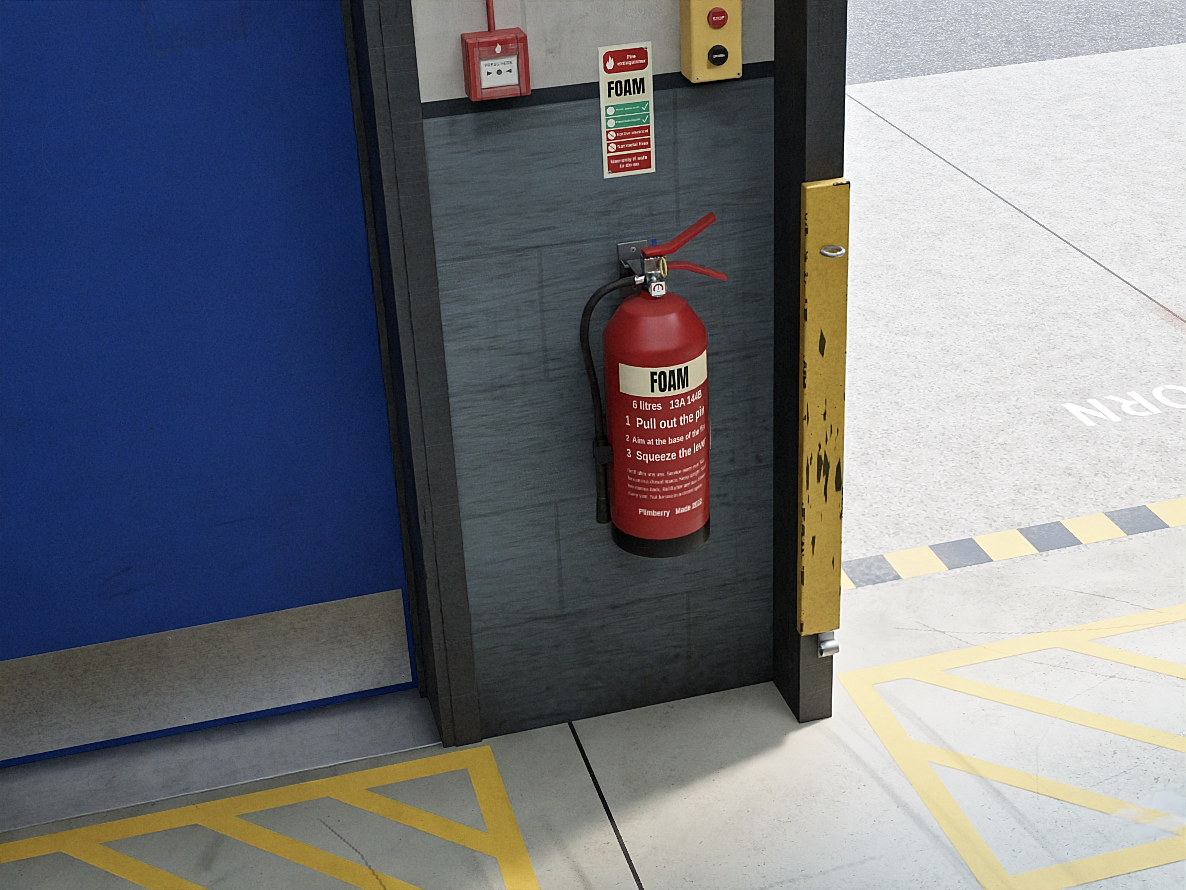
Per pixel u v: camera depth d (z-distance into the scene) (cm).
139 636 293.4
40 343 266.4
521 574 287.9
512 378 271.3
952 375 422.1
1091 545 348.7
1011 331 443.6
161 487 282.5
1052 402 406.5
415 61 244.3
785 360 276.4
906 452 387.7
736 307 276.4
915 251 496.2
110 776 295.7
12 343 265.3
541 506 283.1
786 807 280.9
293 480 288.3
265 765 296.5
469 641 290.2
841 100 250.4
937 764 288.9
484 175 255.3
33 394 269.7
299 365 279.5
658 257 255.4
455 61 246.6
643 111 257.3
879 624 326.9
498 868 271.0
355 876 270.8
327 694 308.7
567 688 300.8
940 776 286.1
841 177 255.9
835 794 283.3
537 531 285.0
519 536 284.5
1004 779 284.6
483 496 279.3
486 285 263.1
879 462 384.1
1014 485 372.1
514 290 264.7
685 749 295.7
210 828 282.8
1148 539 349.8
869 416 404.4
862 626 326.6
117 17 248.3
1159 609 326.9
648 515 268.2
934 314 455.5
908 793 282.6
